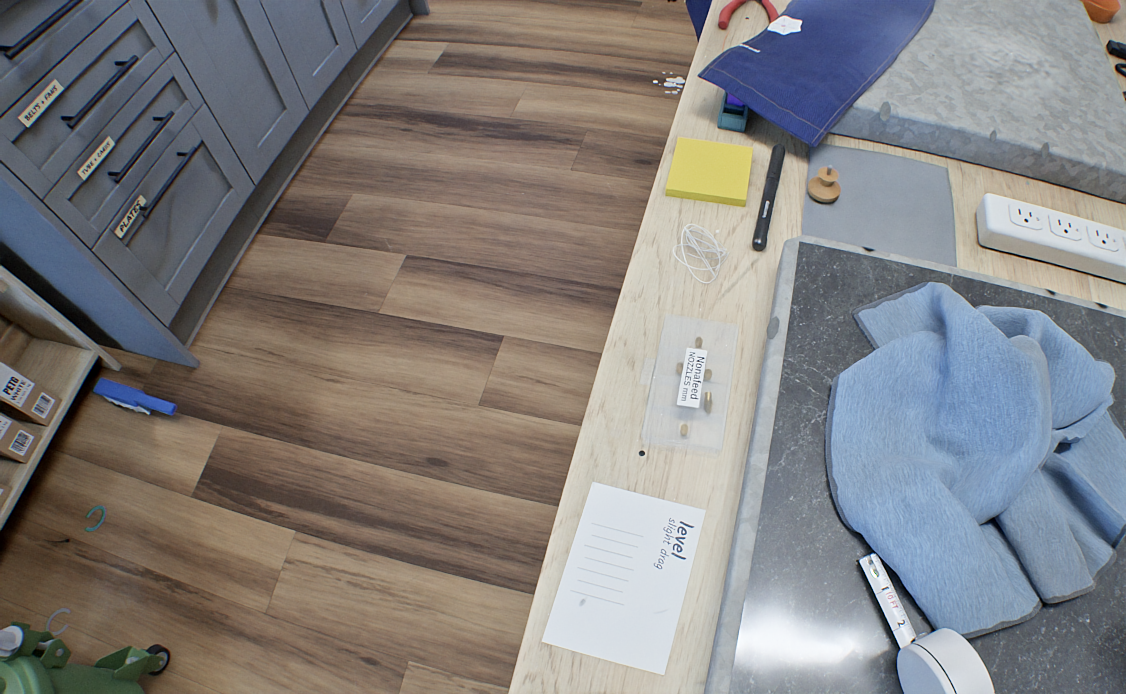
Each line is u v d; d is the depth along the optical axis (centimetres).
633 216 165.9
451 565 124.0
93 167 99.8
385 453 134.2
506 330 149.0
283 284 153.9
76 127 95.7
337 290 153.2
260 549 123.1
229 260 153.9
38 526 121.3
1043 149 62.3
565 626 43.8
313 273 155.6
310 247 159.5
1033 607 39.7
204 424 135.4
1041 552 40.0
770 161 63.5
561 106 185.7
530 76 192.5
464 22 207.4
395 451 134.5
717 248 57.0
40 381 127.7
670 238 59.6
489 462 134.2
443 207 166.1
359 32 174.4
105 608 114.4
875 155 65.6
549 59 196.9
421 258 158.1
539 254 159.4
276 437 134.8
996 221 58.6
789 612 40.3
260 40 135.8
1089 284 59.5
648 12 211.2
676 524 47.4
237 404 138.1
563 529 47.0
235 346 145.1
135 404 130.2
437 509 129.1
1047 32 74.0
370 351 145.5
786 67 65.0
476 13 210.2
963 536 39.7
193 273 134.6
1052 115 65.2
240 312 149.7
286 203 166.7
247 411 137.4
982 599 38.6
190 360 139.0
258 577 120.4
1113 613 40.2
